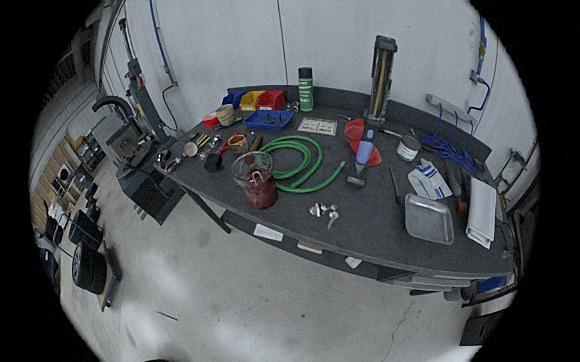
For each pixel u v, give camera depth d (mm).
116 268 915
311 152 482
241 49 655
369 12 296
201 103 1126
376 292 801
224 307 840
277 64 675
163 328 617
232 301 876
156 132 1186
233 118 639
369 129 280
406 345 412
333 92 650
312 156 469
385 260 246
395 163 415
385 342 505
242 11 453
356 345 558
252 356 574
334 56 536
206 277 1000
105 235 1220
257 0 389
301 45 549
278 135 567
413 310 603
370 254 261
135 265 999
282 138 536
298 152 488
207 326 718
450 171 322
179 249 1165
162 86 1119
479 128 309
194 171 488
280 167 451
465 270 150
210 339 643
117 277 801
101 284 538
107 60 919
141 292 809
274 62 670
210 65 797
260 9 433
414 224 271
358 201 347
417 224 268
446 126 439
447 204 286
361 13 317
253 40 593
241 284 967
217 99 1029
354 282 891
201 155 499
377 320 653
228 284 967
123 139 1558
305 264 1039
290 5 388
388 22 292
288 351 603
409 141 388
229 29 558
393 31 314
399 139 497
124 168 959
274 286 948
